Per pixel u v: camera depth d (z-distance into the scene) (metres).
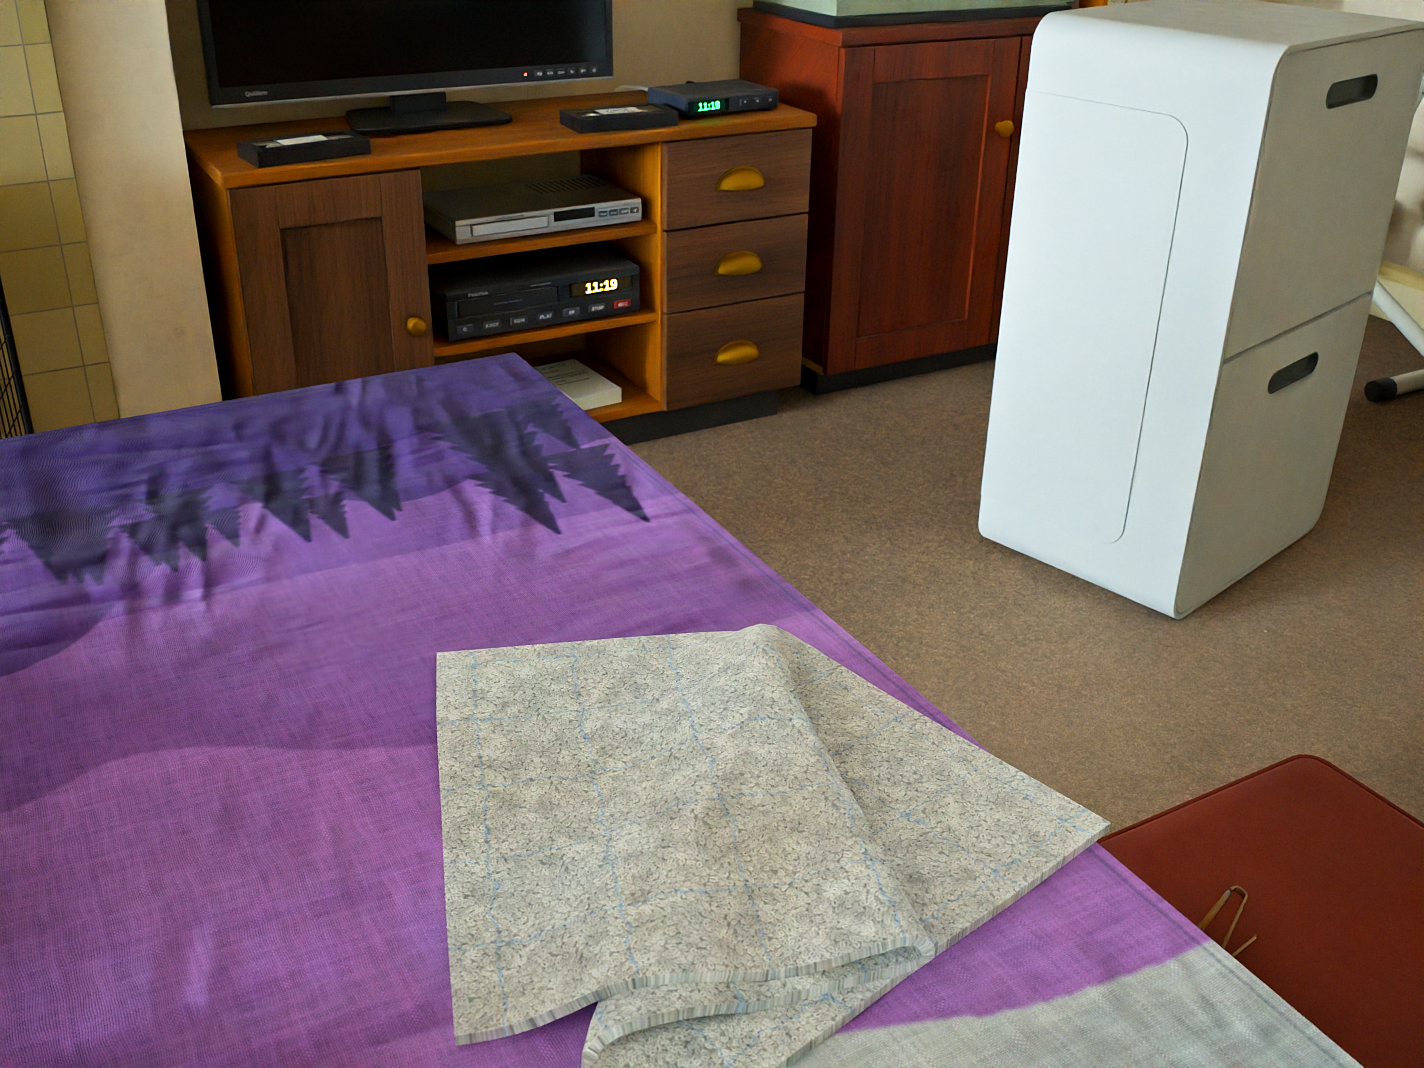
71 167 2.101
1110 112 1.953
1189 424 2.020
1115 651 2.115
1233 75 1.811
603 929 0.423
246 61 2.304
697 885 0.437
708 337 2.709
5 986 0.414
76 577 0.635
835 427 2.864
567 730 0.529
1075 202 2.040
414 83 2.444
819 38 2.683
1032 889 0.461
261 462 0.749
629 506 0.709
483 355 2.886
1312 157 1.937
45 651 0.579
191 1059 0.392
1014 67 2.856
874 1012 0.412
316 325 2.320
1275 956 1.034
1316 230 2.031
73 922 0.439
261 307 2.253
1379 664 2.092
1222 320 1.931
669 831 0.458
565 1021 0.408
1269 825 1.168
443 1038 0.401
